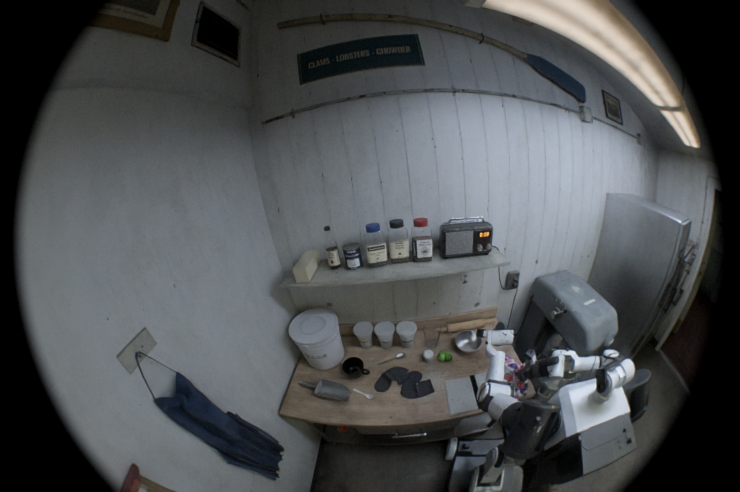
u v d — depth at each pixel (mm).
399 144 880
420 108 806
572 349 606
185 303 474
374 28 647
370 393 864
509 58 621
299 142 901
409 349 1111
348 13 580
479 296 1154
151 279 355
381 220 1022
